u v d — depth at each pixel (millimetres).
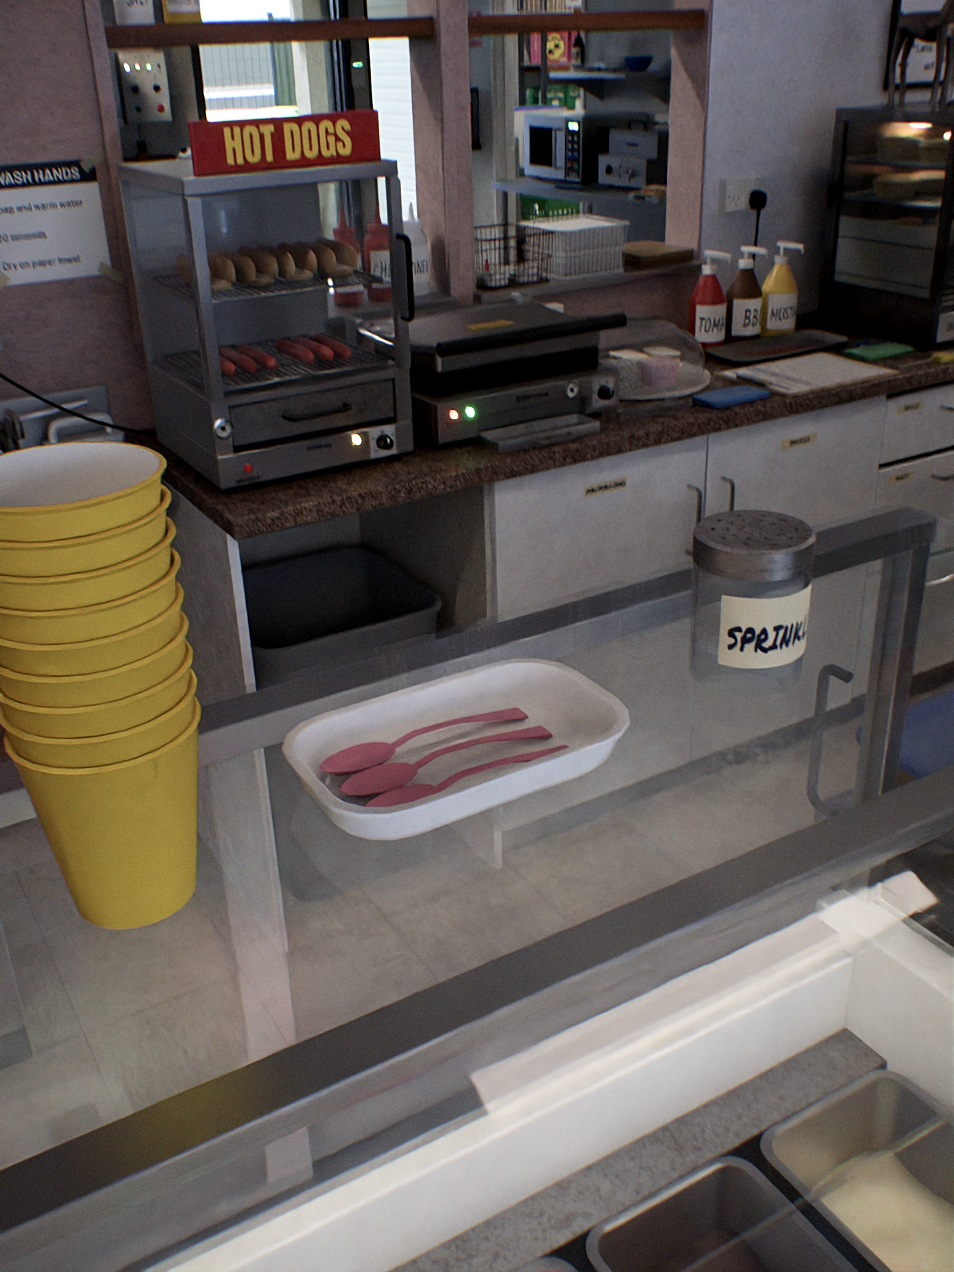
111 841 519
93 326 2305
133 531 470
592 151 6005
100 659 480
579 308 2842
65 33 2103
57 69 2117
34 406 2292
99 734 493
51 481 520
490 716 690
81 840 519
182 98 6949
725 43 2775
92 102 2164
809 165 3026
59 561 459
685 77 2842
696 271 2930
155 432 2397
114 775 501
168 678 505
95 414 2317
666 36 5913
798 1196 998
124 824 516
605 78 6379
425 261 2634
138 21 2200
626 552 2413
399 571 2503
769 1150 1019
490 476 2158
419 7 2465
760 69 2848
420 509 2457
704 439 2408
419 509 2461
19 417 2157
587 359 2338
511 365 2255
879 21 2972
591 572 2386
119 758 500
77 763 497
